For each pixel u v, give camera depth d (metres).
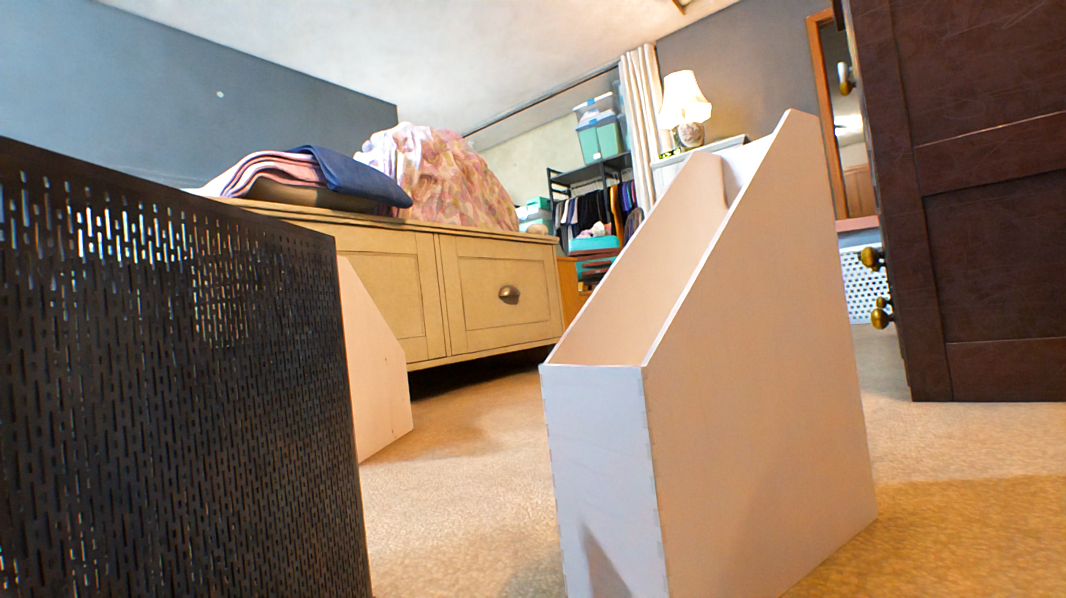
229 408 0.216
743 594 0.255
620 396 0.244
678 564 0.230
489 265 1.483
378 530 0.440
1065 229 0.565
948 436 0.503
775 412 0.290
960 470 0.414
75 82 2.712
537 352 1.881
